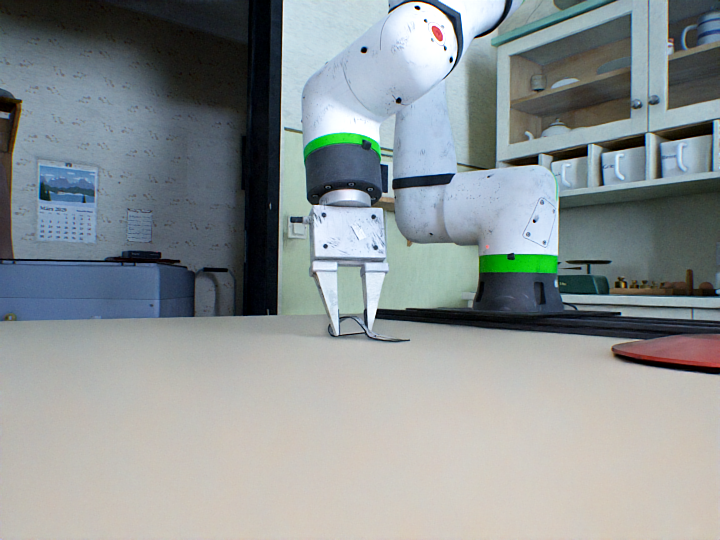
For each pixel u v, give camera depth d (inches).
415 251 101.59
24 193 125.90
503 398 13.59
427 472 8.06
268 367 18.16
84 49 133.49
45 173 128.27
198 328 33.87
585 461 8.68
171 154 145.60
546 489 7.44
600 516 6.58
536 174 39.51
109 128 136.67
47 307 75.84
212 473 7.88
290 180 86.31
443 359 20.85
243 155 156.81
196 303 149.21
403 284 99.81
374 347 24.65
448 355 22.11
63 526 6.10
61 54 130.57
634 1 81.78
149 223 142.10
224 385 14.79
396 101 29.23
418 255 102.02
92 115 134.42
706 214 84.58
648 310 72.44
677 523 6.41
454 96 108.02
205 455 8.70
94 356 20.25
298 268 87.02
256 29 87.36
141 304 76.82
